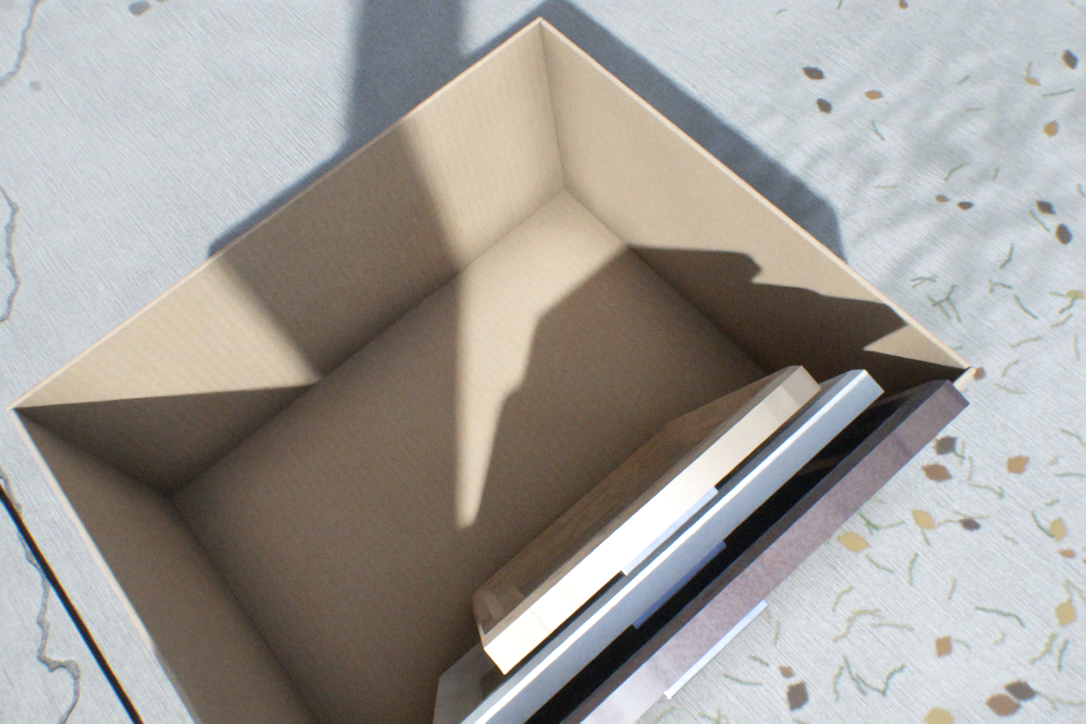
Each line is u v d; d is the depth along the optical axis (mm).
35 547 719
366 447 706
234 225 818
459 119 623
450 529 670
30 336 794
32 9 969
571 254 756
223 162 850
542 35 619
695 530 426
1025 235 720
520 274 754
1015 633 601
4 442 753
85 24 950
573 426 693
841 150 774
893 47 813
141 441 634
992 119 769
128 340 558
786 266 556
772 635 619
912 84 793
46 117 901
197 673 485
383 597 655
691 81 824
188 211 831
